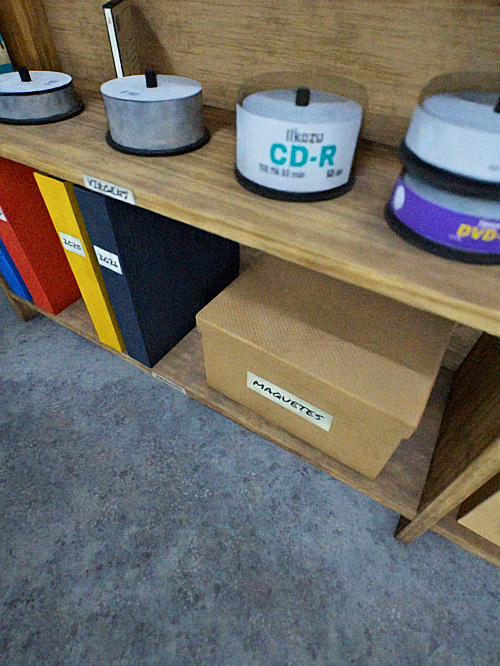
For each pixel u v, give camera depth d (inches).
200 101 17.72
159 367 25.67
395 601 20.02
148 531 22.07
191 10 20.49
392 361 18.19
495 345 19.10
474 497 18.33
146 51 23.40
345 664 18.19
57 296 28.36
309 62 19.06
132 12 22.31
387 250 12.54
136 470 24.60
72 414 27.37
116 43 18.44
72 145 18.21
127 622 19.09
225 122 21.20
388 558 21.43
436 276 11.61
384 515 23.06
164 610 19.48
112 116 17.03
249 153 14.43
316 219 13.86
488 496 16.79
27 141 18.41
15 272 27.98
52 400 28.16
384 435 17.53
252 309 20.53
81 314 29.10
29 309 33.52
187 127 17.47
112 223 17.54
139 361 25.81
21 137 18.75
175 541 21.74
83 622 19.04
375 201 14.98
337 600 19.98
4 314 34.44
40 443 25.73
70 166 16.54
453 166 10.88
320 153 13.53
